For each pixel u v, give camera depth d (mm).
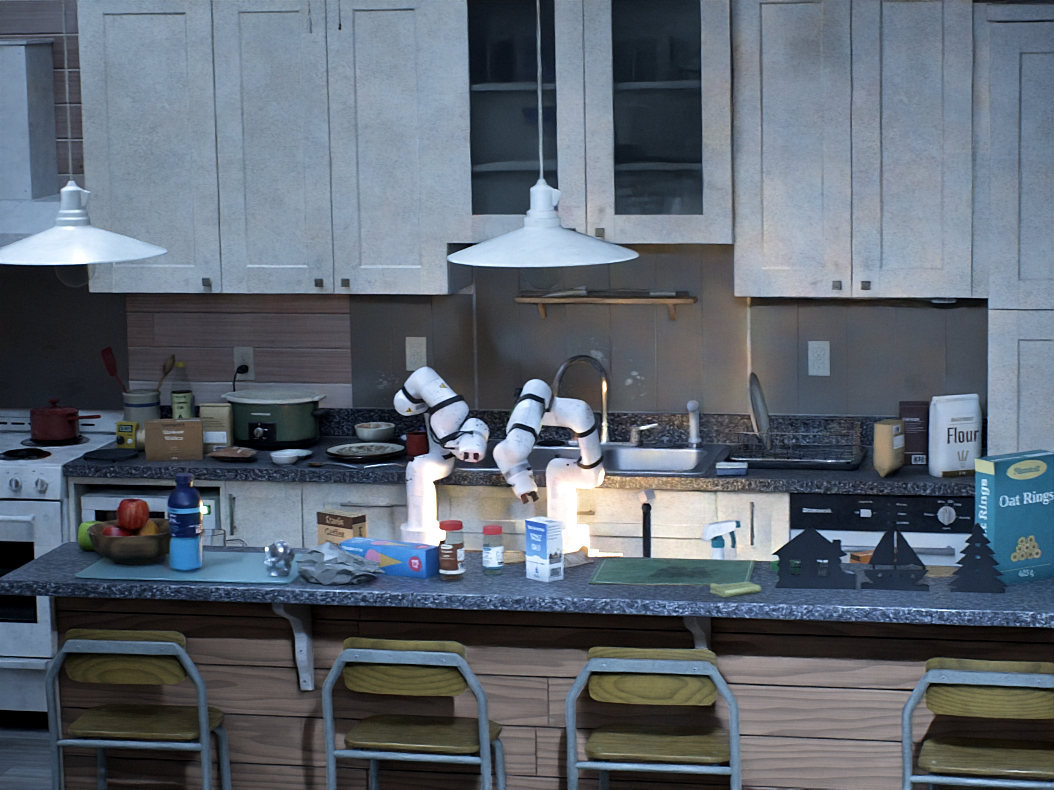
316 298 9455
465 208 8901
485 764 6192
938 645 6230
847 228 8674
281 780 6627
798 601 6026
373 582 6298
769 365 9140
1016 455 6162
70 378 9690
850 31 8581
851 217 8677
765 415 8970
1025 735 6218
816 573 6139
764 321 9122
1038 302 8312
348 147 8987
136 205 9183
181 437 9079
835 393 9106
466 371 9370
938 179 8597
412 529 8029
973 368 8996
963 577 6078
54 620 6687
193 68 9062
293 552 6363
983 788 6257
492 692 6478
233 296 9519
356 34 8932
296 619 6444
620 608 6088
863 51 8581
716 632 6340
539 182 6181
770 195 8718
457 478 8774
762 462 8724
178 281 9183
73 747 6733
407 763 6550
